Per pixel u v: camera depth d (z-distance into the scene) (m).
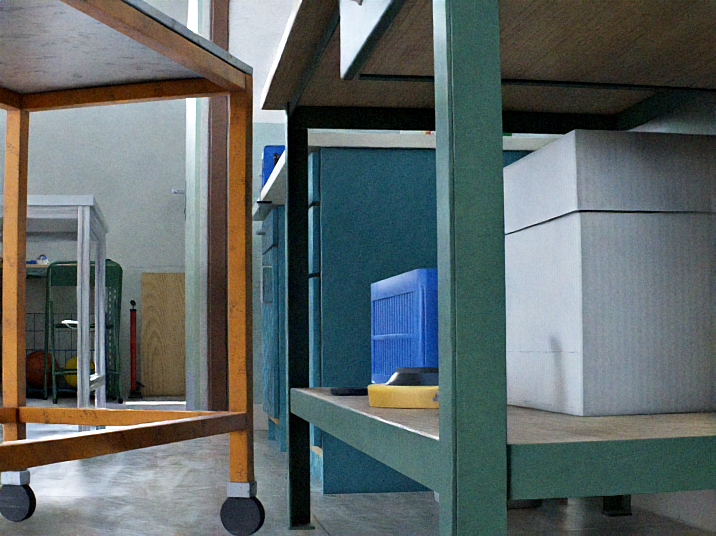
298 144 2.100
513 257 1.374
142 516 2.160
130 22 1.555
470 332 0.836
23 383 2.074
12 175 2.082
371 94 2.012
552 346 1.230
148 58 1.860
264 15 4.591
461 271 0.838
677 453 0.858
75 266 6.643
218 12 4.553
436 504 2.333
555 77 1.315
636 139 1.156
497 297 0.841
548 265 1.245
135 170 7.799
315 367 2.546
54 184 7.714
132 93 2.030
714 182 1.166
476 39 0.852
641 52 1.194
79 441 1.396
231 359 1.950
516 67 1.269
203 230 4.590
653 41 1.148
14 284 2.066
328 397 1.660
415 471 0.972
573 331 1.163
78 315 3.315
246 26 4.577
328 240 2.557
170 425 1.652
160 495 2.479
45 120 7.732
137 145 7.812
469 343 0.836
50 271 6.618
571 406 1.165
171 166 7.836
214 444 3.818
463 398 0.833
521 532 1.955
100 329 4.084
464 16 0.852
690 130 1.985
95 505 2.299
